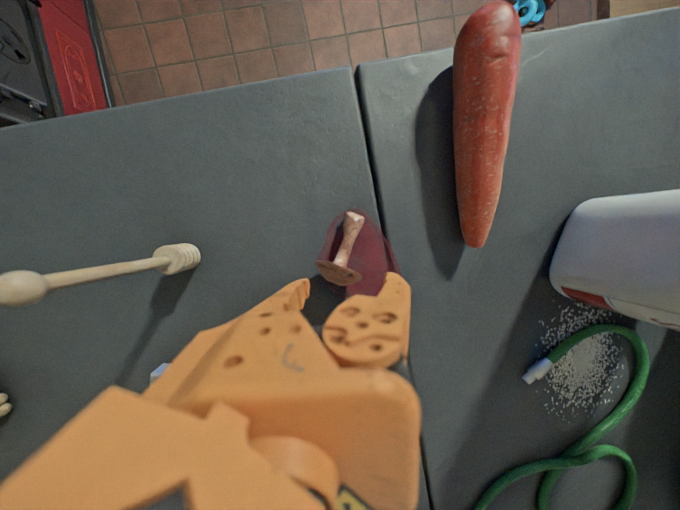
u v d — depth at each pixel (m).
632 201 0.162
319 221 0.188
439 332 0.210
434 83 0.180
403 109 0.181
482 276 0.206
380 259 0.196
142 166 0.173
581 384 0.229
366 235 0.192
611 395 0.235
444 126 0.185
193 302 0.190
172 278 0.186
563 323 0.219
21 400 0.190
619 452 0.236
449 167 0.190
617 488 0.253
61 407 0.194
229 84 0.976
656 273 0.140
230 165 0.177
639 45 0.188
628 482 0.248
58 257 0.177
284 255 0.190
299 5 0.954
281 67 0.981
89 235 0.177
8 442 0.195
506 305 0.212
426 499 0.236
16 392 0.189
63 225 0.174
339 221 0.190
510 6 0.140
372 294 0.200
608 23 0.184
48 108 0.717
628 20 0.185
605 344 0.226
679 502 0.263
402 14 0.988
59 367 0.189
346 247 0.175
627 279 0.152
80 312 0.184
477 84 0.151
